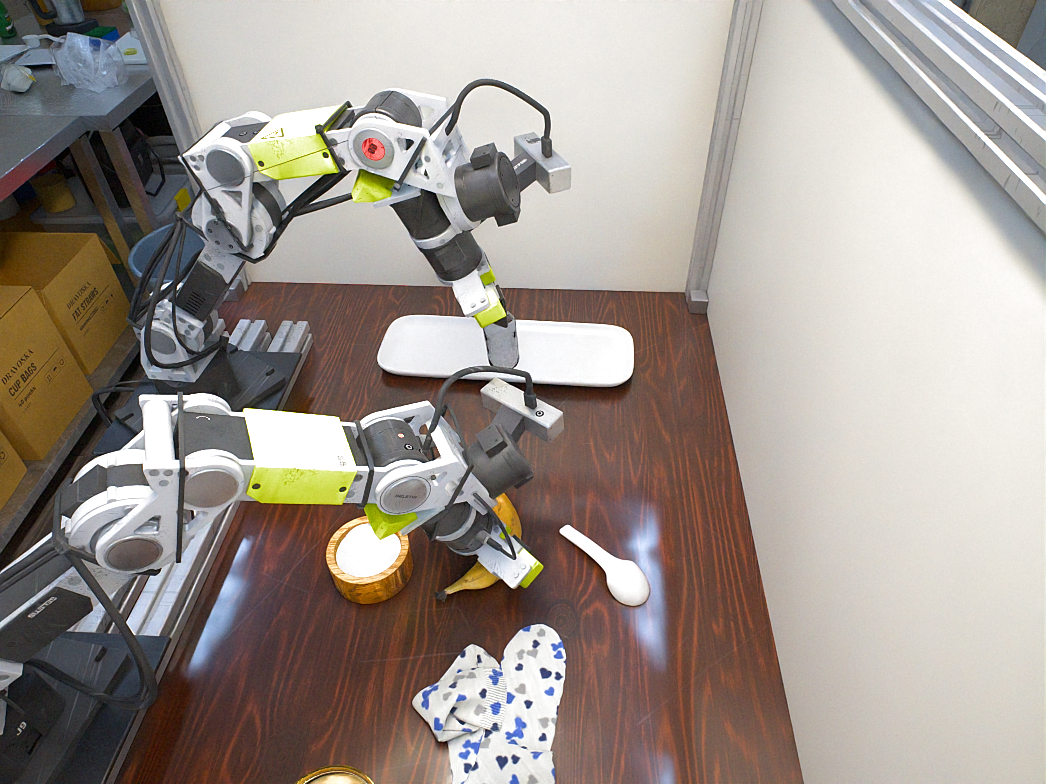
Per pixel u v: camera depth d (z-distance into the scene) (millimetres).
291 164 652
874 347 516
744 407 884
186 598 758
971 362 392
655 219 1099
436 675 709
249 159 655
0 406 1714
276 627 750
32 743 606
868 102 541
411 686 701
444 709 653
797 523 672
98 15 2628
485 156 642
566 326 1100
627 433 950
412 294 1195
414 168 634
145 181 2359
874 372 515
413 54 954
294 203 735
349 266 1195
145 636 694
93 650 674
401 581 773
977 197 392
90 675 656
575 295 1186
